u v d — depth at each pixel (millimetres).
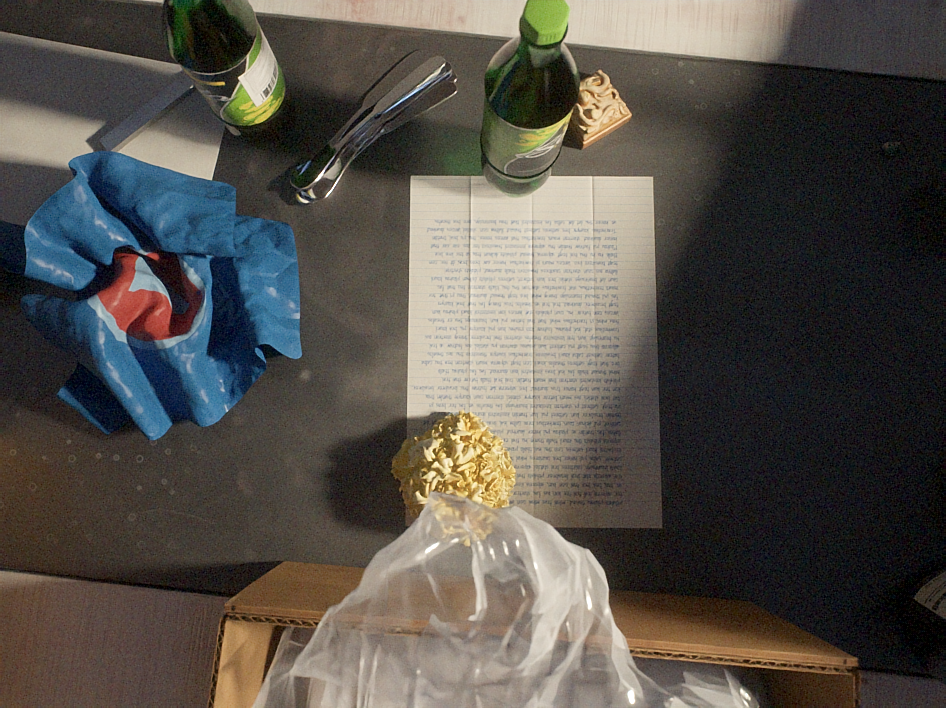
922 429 606
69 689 585
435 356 615
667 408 609
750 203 630
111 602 593
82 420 611
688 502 600
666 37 649
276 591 478
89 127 642
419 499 554
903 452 603
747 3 653
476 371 614
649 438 606
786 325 617
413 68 643
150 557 597
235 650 461
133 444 608
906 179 632
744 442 605
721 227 628
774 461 603
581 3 654
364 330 619
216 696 429
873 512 598
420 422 609
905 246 625
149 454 607
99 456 607
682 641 433
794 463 603
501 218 630
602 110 614
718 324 617
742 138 637
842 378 611
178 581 594
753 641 449
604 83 614
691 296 620
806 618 588
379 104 631
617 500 600
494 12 653
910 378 611
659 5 653
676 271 623
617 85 644
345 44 650
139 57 650
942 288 620
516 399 610
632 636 435
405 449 582
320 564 590
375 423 609
